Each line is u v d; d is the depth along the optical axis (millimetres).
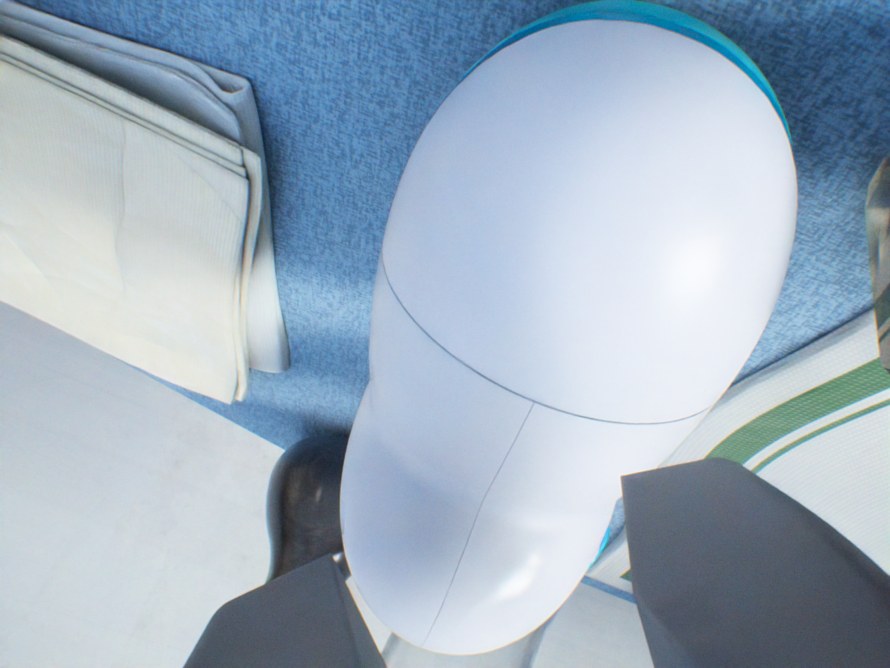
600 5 147
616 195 131
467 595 172
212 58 220
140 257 283
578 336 139
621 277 134
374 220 251
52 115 237
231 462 465
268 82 220
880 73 165
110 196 260
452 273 145
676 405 152
